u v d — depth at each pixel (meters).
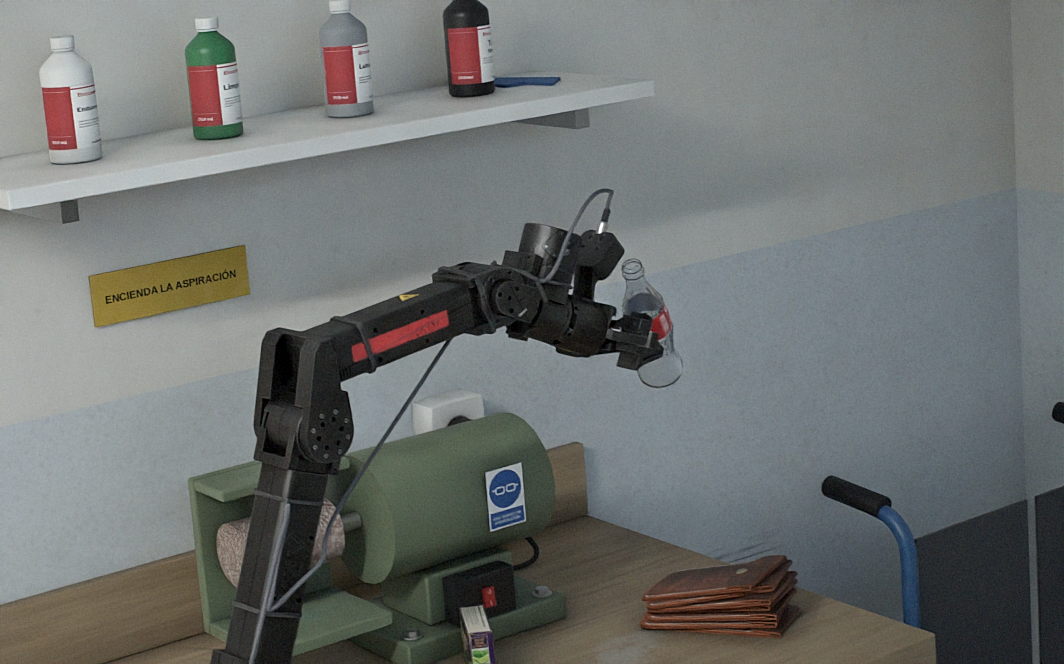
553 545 2.816
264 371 2.101
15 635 2.461
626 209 2.925
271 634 2.064
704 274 3.019
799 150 3.094
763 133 3.051
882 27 3.160
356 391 2.711
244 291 2.595
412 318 2.140
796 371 3.144
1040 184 3.327
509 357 2.842
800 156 3.097
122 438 2.531
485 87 2.588
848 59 3.128
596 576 2.691
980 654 2.892
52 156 2.307
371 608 2.429
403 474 2.437
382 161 2.692
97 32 2.452
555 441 2.903
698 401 3.041
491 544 2.522
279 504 2.064
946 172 3.274
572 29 2.836
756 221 3.063
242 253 2.587
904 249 3.242
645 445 2.995
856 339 3.206
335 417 2.069
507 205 2.810
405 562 2.438
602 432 2.948
